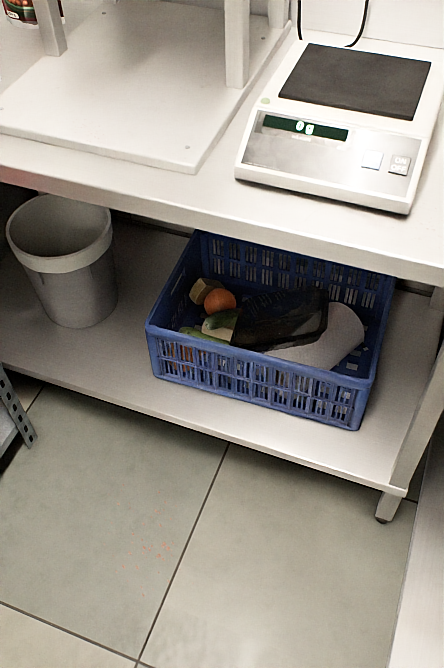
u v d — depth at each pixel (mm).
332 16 1214
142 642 1329
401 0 1148
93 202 979
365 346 1540
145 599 1384
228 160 983
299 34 1143
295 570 1416
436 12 1142
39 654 1319
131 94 1075
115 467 1589
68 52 1173
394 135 875
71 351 1574
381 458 1367
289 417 1438
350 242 859
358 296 1573
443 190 924
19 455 1617
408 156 865
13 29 1280
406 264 845
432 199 912
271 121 915
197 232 1547
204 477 1565
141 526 1490
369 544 1449
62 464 1598
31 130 1014
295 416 1439
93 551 1455
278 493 1534
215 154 994
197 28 1221
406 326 1599
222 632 1338
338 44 1208
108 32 1219
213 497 1531
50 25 1117
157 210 941
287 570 1417
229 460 1593
